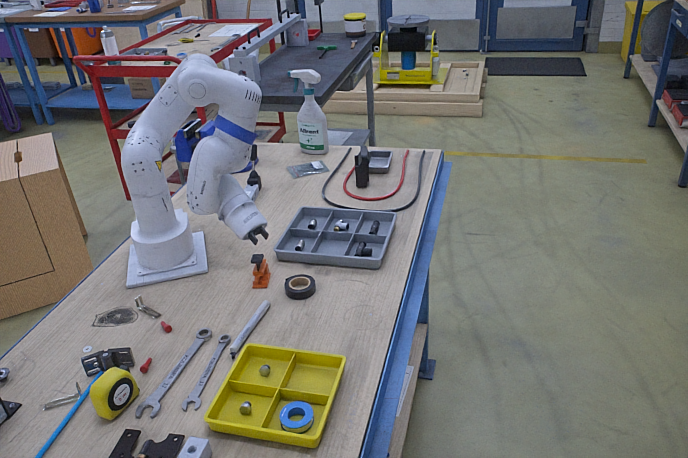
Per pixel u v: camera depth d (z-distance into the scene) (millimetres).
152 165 1171
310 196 1547
